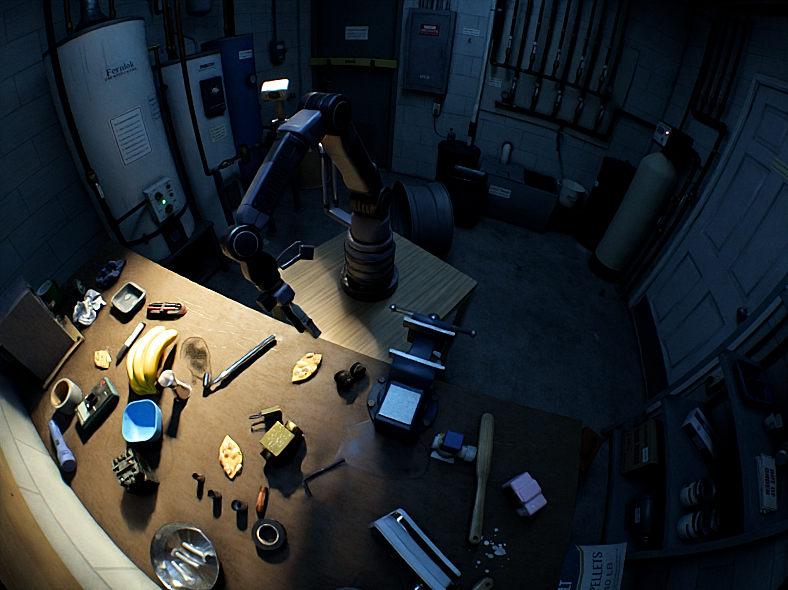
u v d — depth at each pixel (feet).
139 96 3.087
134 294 2.440
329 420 1.871
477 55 7.040
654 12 3.846
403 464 1.694
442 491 1.574
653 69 5.031
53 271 3.618
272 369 2.098
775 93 1.551
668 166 4.836
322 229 8.096
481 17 6.160
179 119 4.481
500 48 6.610
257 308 6.044
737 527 1.244
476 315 6.308
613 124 6.613
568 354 5.669
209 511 1.310
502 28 6.158
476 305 6.507
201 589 0.903
